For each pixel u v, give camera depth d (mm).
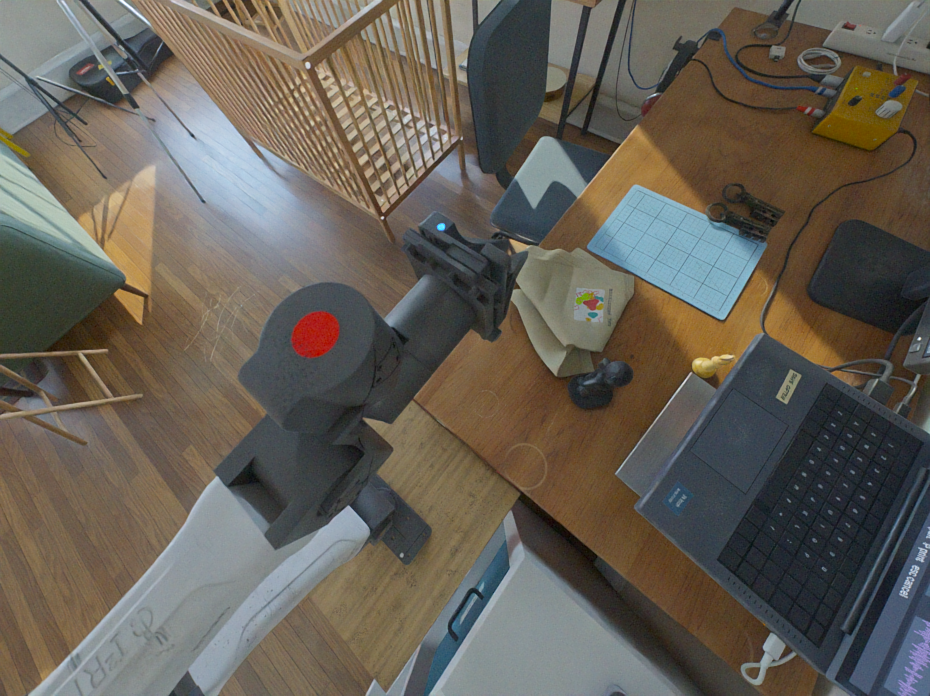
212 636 192
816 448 374
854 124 660
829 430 380
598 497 497
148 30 2424
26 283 1255
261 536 171
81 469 1362
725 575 341
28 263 1229
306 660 1050
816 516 351
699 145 732
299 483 179
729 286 598
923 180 644
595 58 1508
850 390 394
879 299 554
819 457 371
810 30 837
